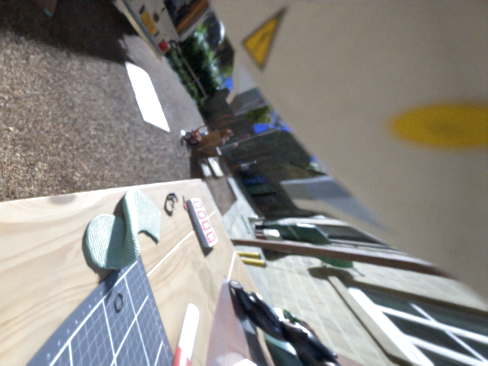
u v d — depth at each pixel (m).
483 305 3.462
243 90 0.098
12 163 0.895
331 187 0.079
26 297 0.152
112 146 1.668
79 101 1.560
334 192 0.079
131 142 2.016
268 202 9.396
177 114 4.836
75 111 1.459
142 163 1.995
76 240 0.204
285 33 0.056
